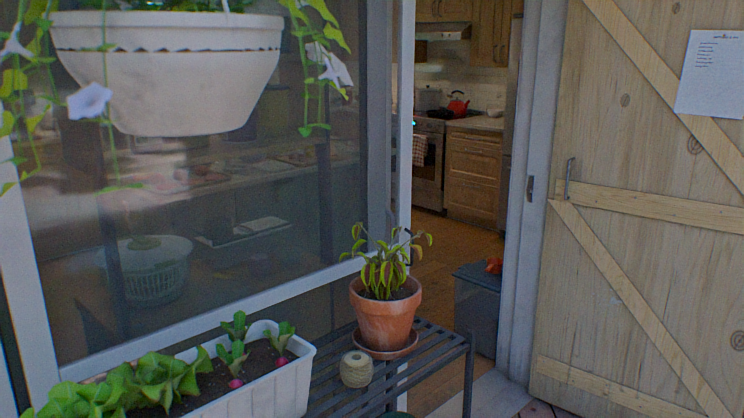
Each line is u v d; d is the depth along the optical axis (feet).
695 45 5.917
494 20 15.058
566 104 6.958
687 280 6.556
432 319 10.726
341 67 2.491
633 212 6.735
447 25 16.050
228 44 2.139
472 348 4.605
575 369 7.753
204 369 3.258
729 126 5.920
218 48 2.119
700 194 6.249
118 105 2.215
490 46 15.336
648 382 7.157
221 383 3.385
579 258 7.341
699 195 6.257
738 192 6.013
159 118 2.236
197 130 2.326
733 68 5.756
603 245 7.092
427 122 16.137
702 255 6.388
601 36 6.508
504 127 14.000
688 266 6.511
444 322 10.615
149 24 1.977
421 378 4.161
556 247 7.512
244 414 3.276
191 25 2.021
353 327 4.824
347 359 4.007
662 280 6.736
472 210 15.808
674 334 6.802
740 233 6.075
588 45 6.624
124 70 2.065
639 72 6.343
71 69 2.184
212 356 3.680
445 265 13.265
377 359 4.346
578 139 6.968
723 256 6.255
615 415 7.563
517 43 13.241
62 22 2.039
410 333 4.638
